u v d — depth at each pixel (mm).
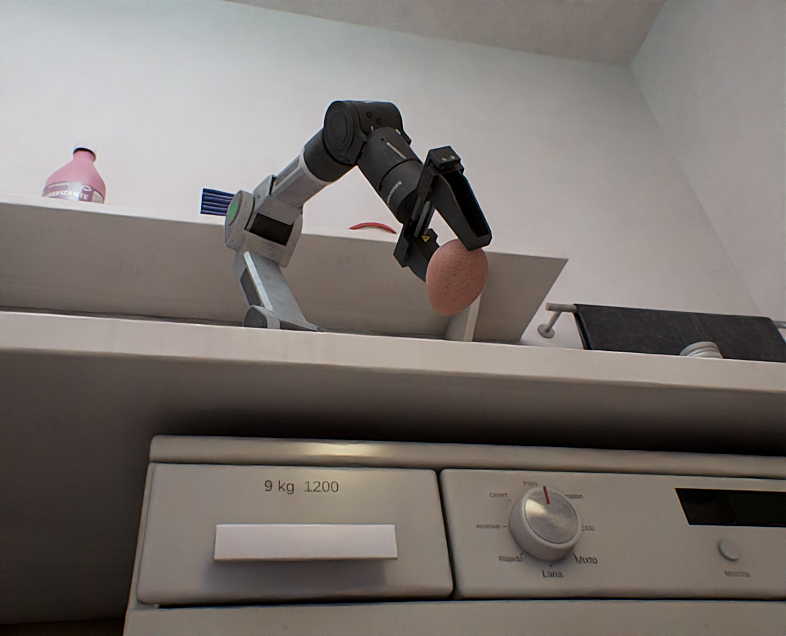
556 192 1750
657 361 608
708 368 616
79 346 494
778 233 1595
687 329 1407
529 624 503
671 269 1658
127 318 1241
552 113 1973
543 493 543
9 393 518
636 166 1897
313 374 534
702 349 779
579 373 580
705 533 578
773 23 1670
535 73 2090
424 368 548
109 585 829
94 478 628
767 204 1633
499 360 570
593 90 2100
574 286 1549
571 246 1632
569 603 519
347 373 537
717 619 538
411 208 737
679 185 1884
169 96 1650
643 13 2099
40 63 1617
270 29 1922
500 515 546
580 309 1382
